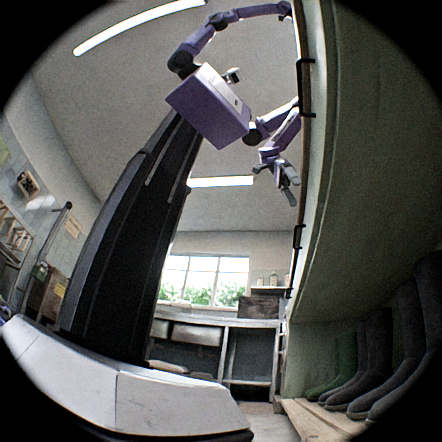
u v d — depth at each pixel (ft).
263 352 8.010
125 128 7.787
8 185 5.401
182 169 2.554
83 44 4.535
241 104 3.098
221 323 7.062
